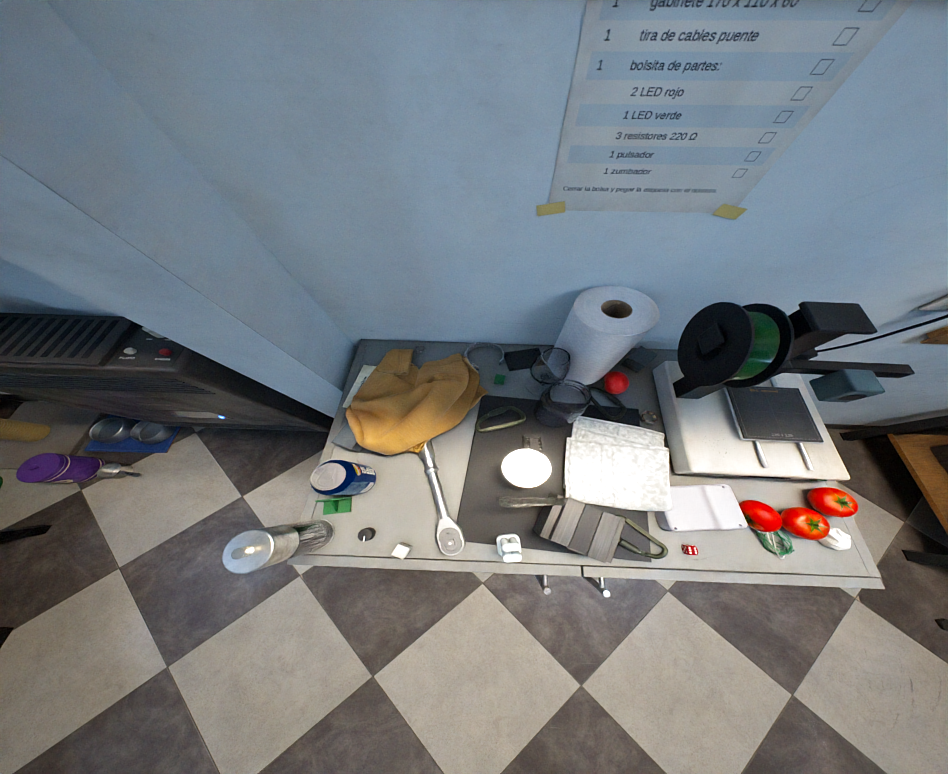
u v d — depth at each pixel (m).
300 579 1.080
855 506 0.500
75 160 0.247
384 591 1.064
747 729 0.905
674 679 0.958
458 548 0.480
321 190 0.363
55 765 0.858
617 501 0.522
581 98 0.268
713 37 0.230
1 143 0.210
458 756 0.873
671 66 0.246
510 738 0.892
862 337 0.634
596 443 0.573
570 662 0.976
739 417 0.540
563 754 0.877
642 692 0.943
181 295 0.362
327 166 0.335
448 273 0.493
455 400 0.596
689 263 0.453
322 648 0.988
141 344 0.598
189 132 0.308
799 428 0.531
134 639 0.995
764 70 0.247
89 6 0.228
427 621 1.024
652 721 0.911
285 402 0.877
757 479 0.563
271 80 0.265
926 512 1.207
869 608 1.053
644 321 0.463
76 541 1.132
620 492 0.530
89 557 1.107
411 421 0.550
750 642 1.004
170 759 0.866
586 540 0.429
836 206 0.358
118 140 0.273
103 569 1.089
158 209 0.308
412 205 0.377
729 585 1.082
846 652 0.994
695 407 0.569
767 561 0.498
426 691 0.940
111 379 0.626
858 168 0.317
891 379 0.836
